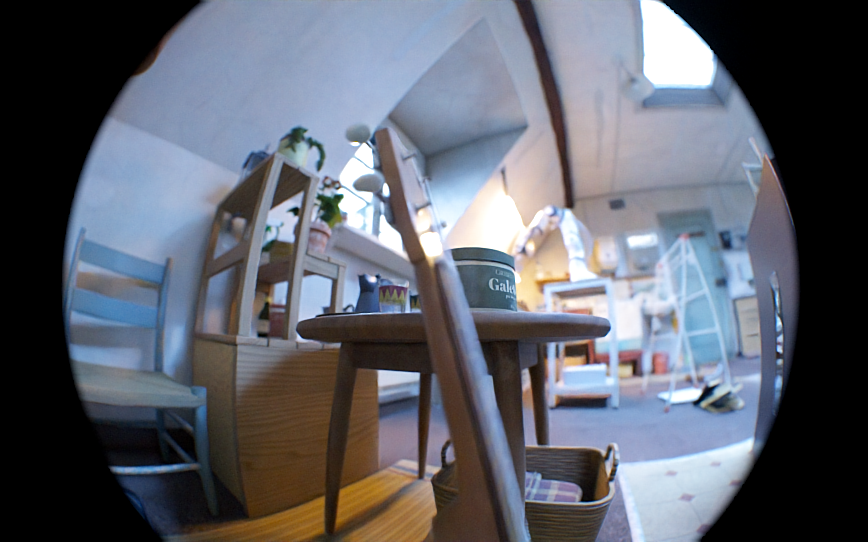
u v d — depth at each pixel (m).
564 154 2.470
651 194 2.969
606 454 0.399
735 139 1.512
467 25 1.029
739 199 2.162
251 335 0.902
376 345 0.460
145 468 0.239
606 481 0.323
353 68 0.901
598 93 1.741
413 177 0.198
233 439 0.436
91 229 0.366
